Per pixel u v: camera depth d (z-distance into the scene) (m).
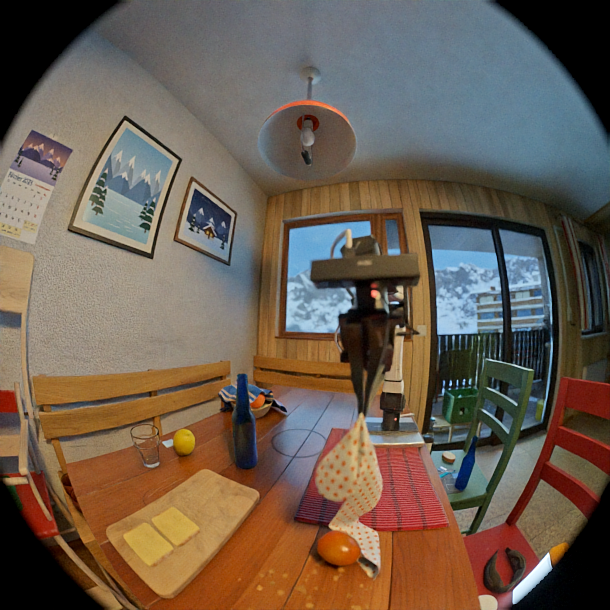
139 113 0.473
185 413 0.980
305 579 0.117
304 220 1.883
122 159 0.499
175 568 0.076
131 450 0.310
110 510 0.109
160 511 0.171
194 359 1.106
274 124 0.575
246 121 1.003
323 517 0.250
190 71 0.494
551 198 0.759
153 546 0.092
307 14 0.267
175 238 0.931
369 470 0.210
